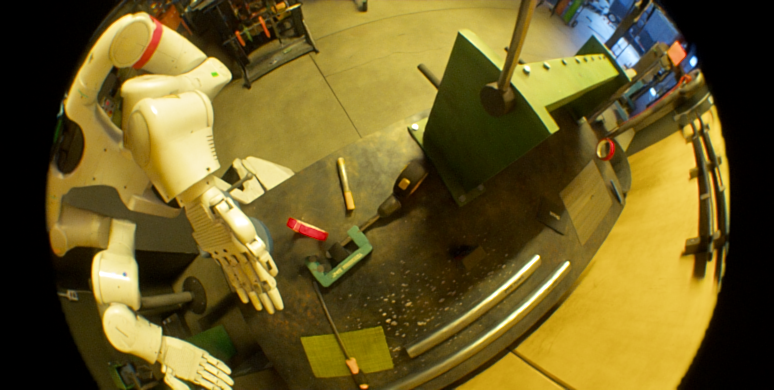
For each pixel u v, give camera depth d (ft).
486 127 1.076
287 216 1.679
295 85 5.302
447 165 1.763
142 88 0.314
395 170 1.775
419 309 1.575
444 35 5.925
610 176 1.889
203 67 0.867
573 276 1.638
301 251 1.631
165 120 0.381
